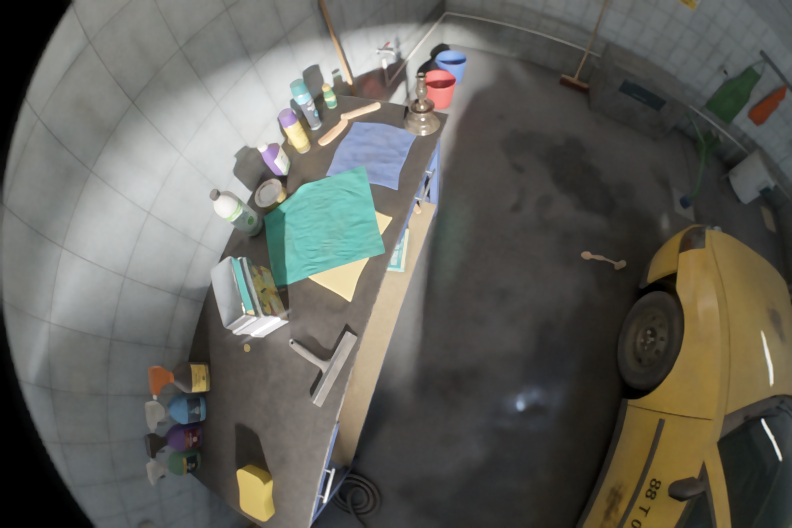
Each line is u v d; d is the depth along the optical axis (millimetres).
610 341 1617
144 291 477
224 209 651
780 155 1596
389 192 915
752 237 2020
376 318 1448
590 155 2133
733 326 772
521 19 2088
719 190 2186
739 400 602
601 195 1997
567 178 2028
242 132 754
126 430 302
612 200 1989
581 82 2350
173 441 427
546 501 1233
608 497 904
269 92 800
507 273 1750
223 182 746
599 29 1861
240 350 707
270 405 659
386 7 1267
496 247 1806
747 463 459
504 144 2104
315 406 675
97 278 292
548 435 1406
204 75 489
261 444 608
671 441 754
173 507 362
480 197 1926
